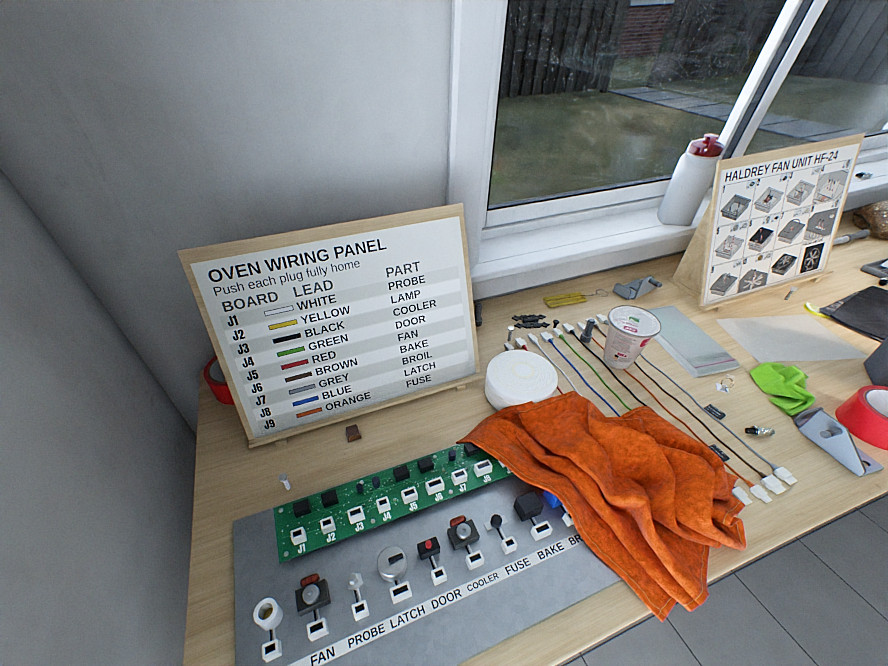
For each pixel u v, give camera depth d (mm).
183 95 532
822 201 976
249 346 618
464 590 504
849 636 1210
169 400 822
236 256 572
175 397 833
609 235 1015
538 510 562
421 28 584
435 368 748
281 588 505
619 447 610
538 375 715
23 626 376
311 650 459
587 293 1013
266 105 572
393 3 554
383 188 715
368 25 558
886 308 955
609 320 761
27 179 531
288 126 599
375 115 634
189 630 483
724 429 704
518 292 1015
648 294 1011
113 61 491
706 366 806
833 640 1201
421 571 521
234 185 622
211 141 575
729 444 681
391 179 710
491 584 509
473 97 659
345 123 625
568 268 1015
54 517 440
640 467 603
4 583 368
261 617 472
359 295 654
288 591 503
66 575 437
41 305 512
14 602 372
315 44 550
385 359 706
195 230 642
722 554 550
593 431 617
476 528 562
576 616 495
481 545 545
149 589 577
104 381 603
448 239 677
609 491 562
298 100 583
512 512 580
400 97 631
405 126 662
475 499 594
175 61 510
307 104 590
